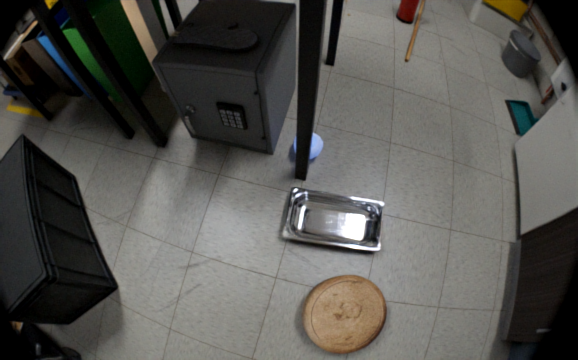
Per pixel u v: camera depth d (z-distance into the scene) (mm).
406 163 1067
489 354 730
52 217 718
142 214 1013
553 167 707
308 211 1005
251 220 999
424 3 1551
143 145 1130
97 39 566
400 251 938
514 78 1292
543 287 575
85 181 1074
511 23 1275
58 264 610
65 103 1278
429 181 1036
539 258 656
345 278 813
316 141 999
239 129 976
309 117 681
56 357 563
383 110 1165
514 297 781
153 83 1268
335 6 947
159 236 979
